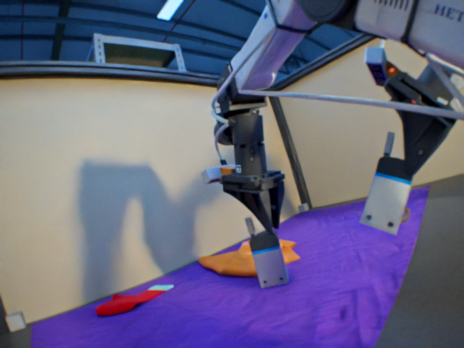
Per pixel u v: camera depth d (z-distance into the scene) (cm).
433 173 83.3
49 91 60.9
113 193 68.3
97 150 67.8
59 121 61.7
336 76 107.6
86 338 34.4
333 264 43.2
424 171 85.9
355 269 37.5
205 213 87.9
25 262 48.0
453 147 76.0
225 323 32.8
